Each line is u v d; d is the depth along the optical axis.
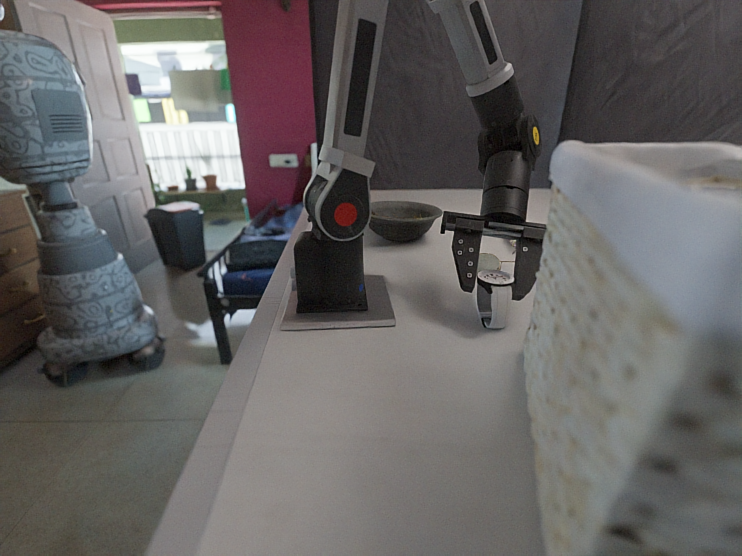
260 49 2.427
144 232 2.787
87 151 1.293
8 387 1.484
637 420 0.116
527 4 1.070
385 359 0.356
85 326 1.380
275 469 0.241
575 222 0.208
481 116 0.437
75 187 2.066
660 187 0.112
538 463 0.224
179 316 2.073
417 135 1.213
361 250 0.430
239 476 0.236
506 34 1.103
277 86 2.533
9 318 1.578
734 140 0.680
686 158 0.259
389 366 0.346
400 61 1.116
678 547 0.125
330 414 0.288
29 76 1.055
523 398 0.304
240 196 4.092
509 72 0.399
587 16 1.074
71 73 1.193
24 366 1.622
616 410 0.131
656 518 0.125
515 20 1.085
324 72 1.110
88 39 2.162
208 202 4.102
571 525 0.157
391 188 1.287
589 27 1.083
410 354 0.364
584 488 0.153
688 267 0.090
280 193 2.863
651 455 0.109
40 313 1.737
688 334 0.092
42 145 1.134
